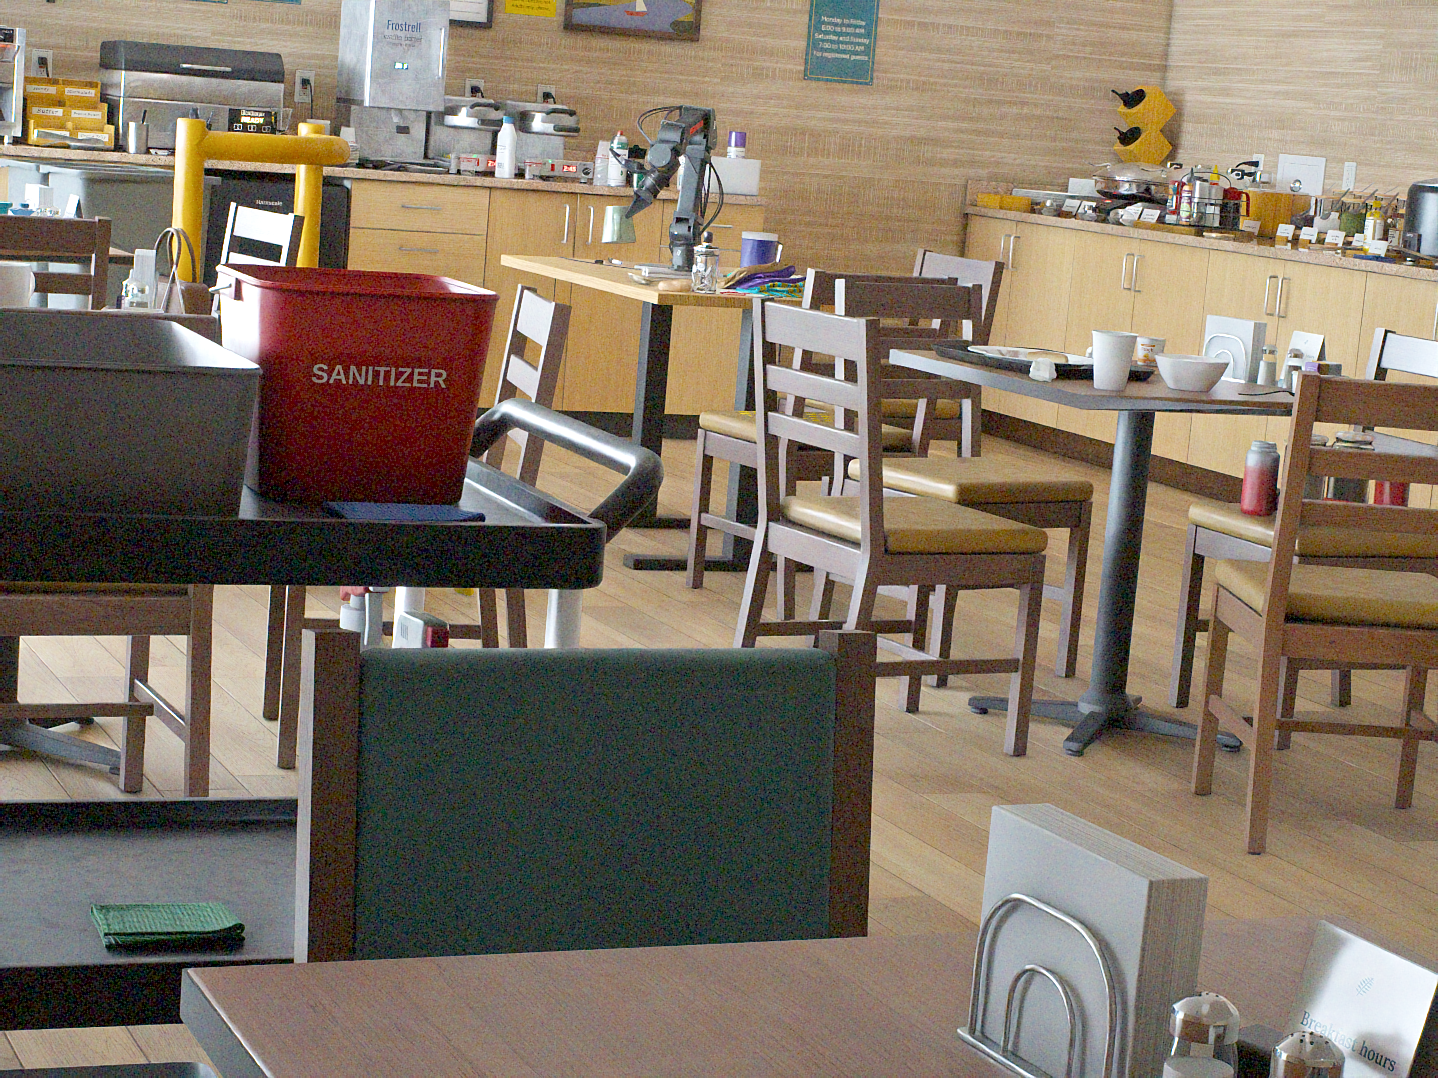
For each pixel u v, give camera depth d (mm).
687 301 7287
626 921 2030
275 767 5135
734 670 2055
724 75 11098
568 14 10780
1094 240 10732
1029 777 5554
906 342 6689
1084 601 7690
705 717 2047
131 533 2143
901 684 6068
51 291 6572
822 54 11243
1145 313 10404
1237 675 6803
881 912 4526
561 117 10284
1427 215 9258
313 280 2589
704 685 2046
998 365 5822
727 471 9781
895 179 11468
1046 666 6714
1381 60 10552
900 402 7998
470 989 1564
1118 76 11791
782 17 11152
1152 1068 1431
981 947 1536
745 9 11085
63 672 5770
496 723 1984
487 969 1601
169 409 2200
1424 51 10323
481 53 10695
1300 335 5951
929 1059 1511
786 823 2077
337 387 2409
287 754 5122
